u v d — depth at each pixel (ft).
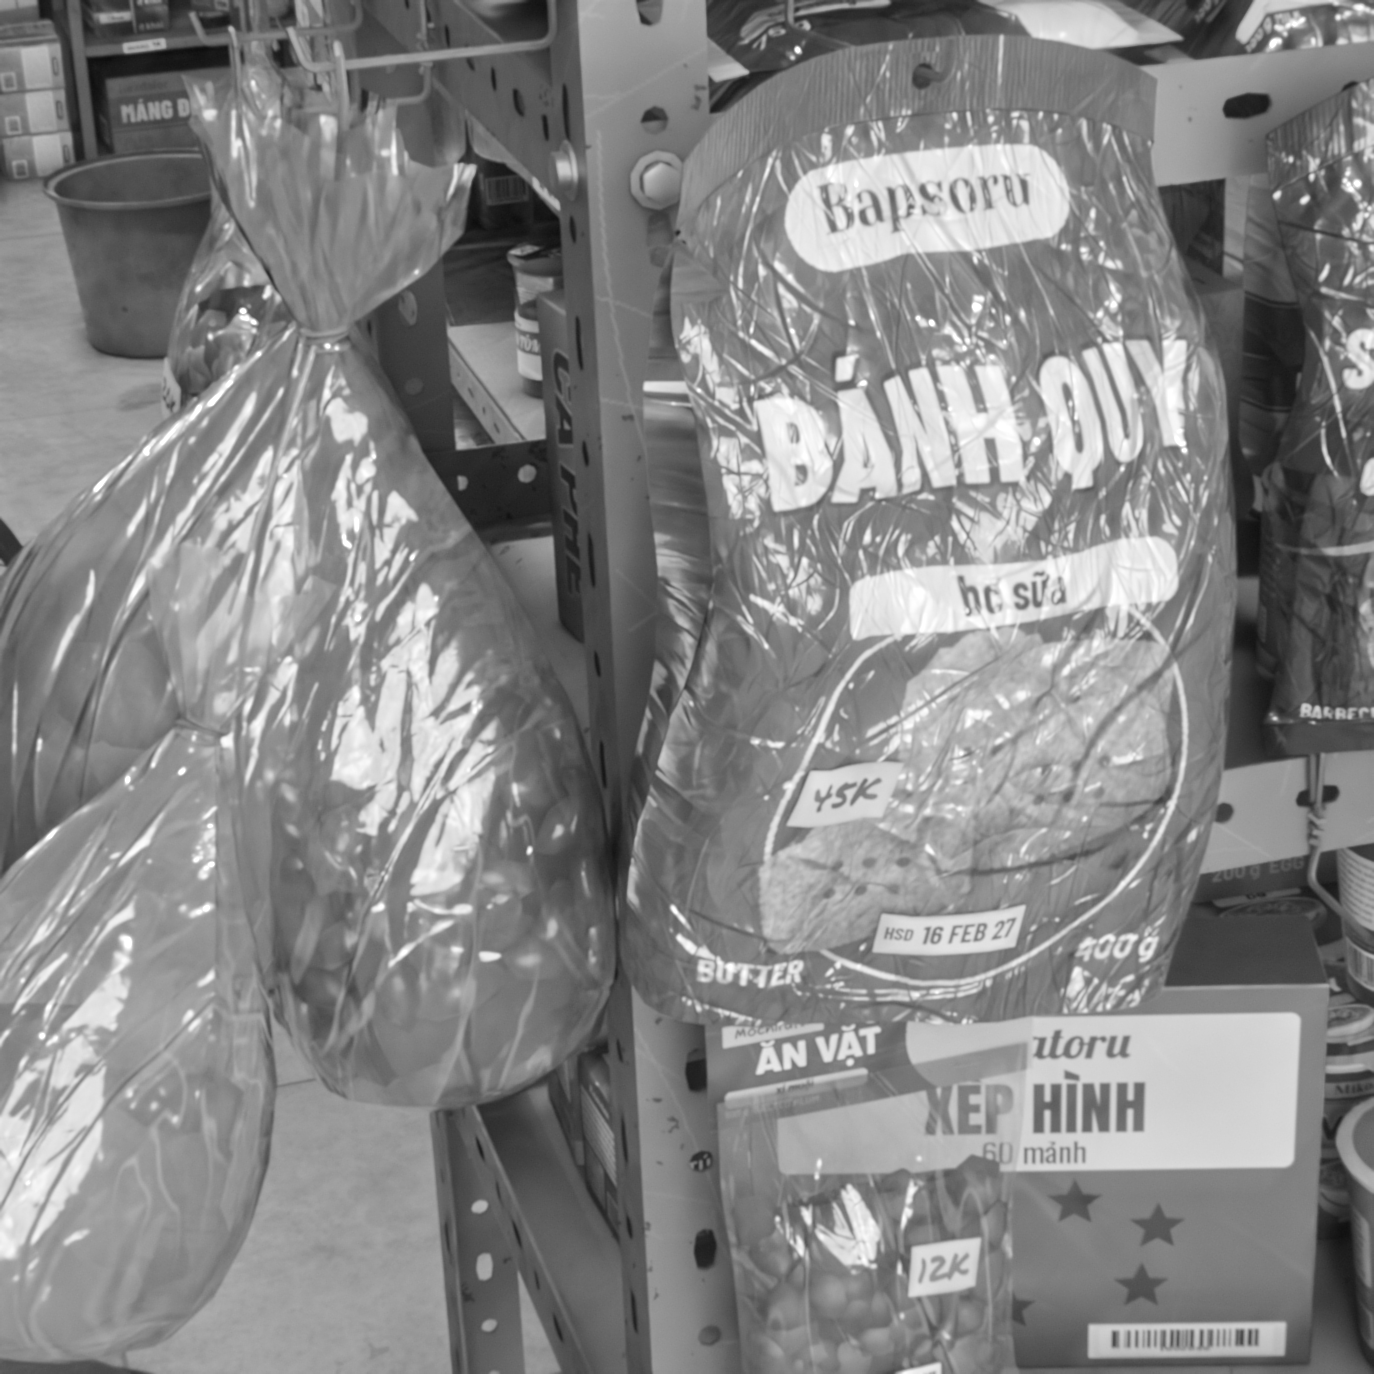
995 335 2.961
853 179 2.918
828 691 2.969
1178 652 3.092
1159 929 3.290
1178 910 3.294
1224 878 5.156
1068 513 2.993
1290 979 4.151
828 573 2.899
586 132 3.111
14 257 15.804
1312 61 3.324
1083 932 3.255
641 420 3.250
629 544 3.302
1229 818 3.684
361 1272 7.514
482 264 11.422
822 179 2.899
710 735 3.009
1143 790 3.169
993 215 3.000
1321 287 3.226
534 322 9.883
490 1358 5.468
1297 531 3.365
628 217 3.159
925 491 2.935
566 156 3.181
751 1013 3.181
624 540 3.298
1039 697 3.068
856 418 2.872
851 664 2.968
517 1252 4.670
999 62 2.974
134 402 13.614
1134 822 3.189
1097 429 2.995
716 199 2.807
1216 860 3.695
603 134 3.117
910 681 2.987
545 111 3.337
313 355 3.182
